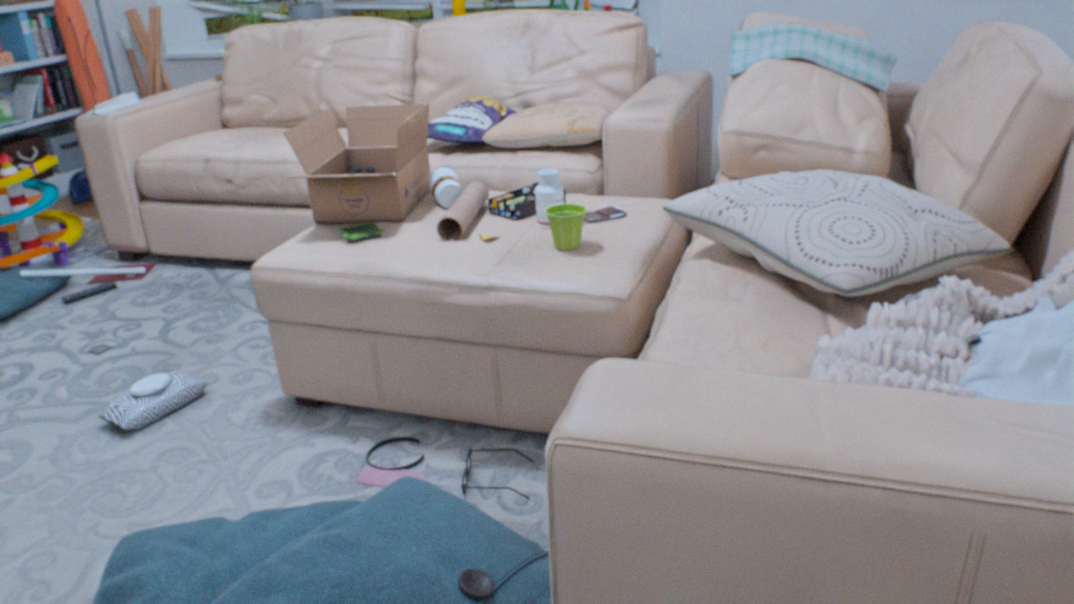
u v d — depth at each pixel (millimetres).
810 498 803
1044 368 1098
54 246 3123
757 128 2028
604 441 873
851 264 1361
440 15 4732
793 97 2074
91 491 1817
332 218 2097
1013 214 1681
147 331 2597
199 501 1766
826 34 2230
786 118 2025
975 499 758
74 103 4275
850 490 793
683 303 1493
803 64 2183
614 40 2871
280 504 1743
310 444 1950
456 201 2015
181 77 4835
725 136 2055
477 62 2985
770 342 1311
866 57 2221
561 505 909
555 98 2912
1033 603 768
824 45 2237
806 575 837
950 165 1794
